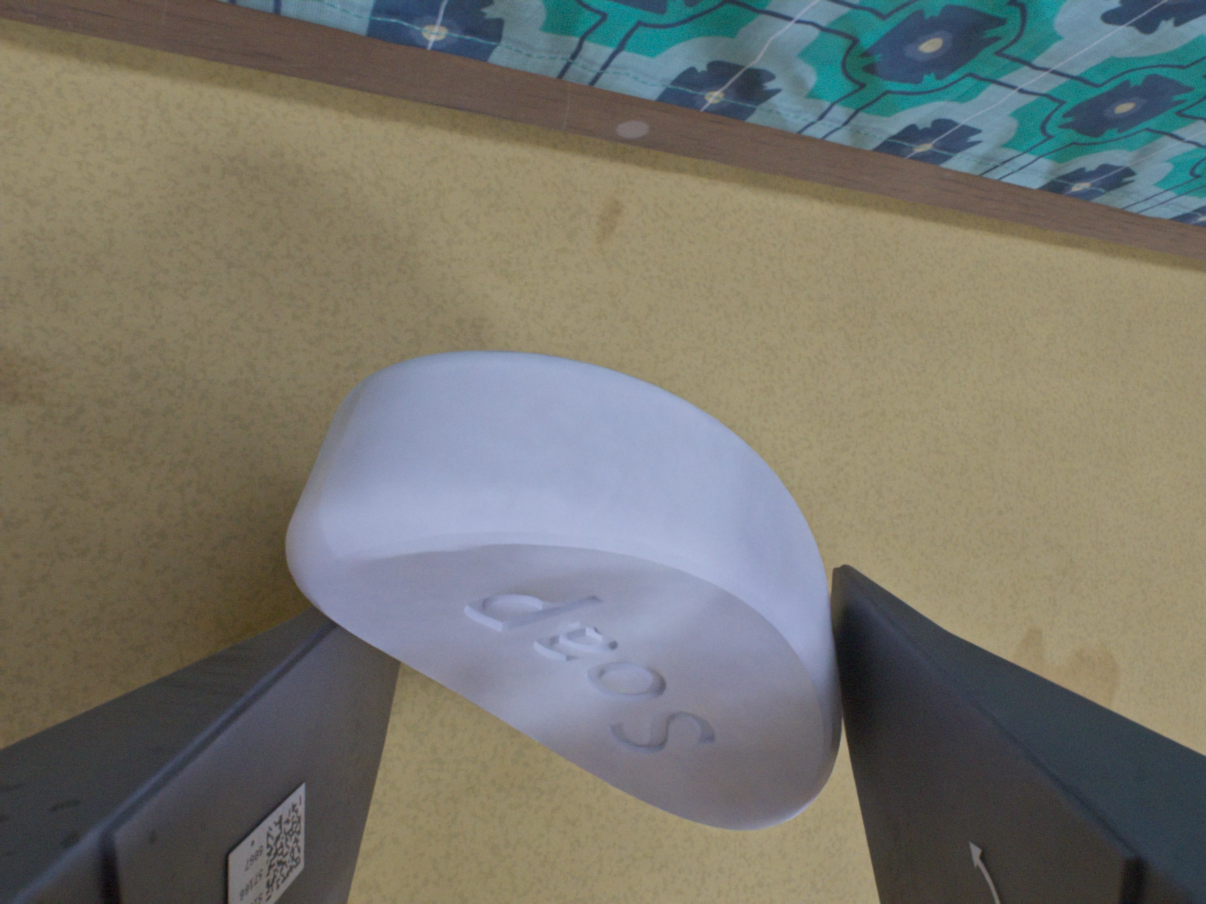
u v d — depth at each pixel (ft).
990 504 0.998
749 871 0.784
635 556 0.266
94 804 0.206
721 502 0.298
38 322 0.596
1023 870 0.236
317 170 0.699
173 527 0.614
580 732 0.396
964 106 0.725
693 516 0.281
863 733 0.365
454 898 0.664
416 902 0.651
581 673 0.355
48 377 0.593
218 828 0.244
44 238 0.605
